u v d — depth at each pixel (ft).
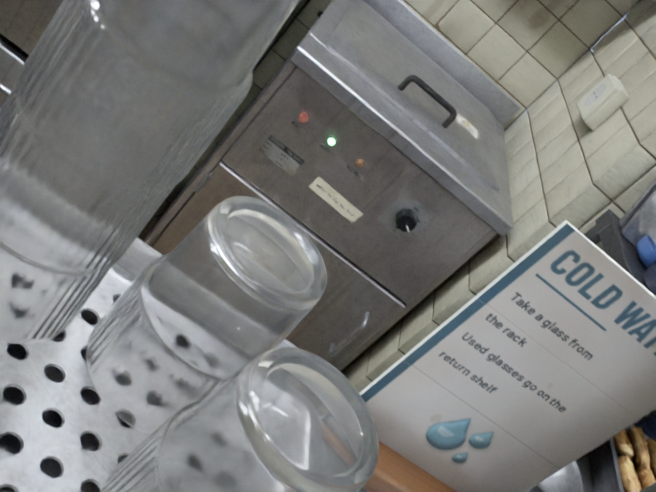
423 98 4.754
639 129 4.078
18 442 0.878
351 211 4.600
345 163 4.448
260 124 4.407
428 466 1.258
